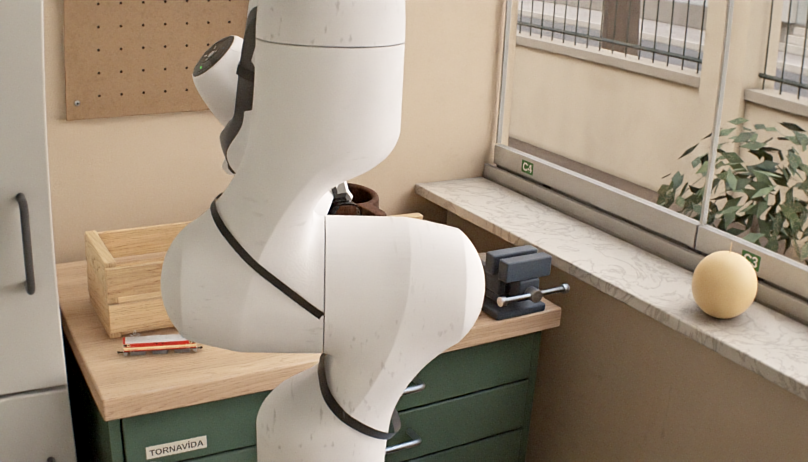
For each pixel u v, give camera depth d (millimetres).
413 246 672
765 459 1247
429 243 678
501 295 1441
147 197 1603
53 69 1446
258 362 1233
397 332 667
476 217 1706
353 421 687
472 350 1440
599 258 1503
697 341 1241
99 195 1554
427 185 1883
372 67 613
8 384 1139
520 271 1395
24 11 1016
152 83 1527
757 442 1259
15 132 1054
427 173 1904
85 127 1505
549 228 1647
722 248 1420
